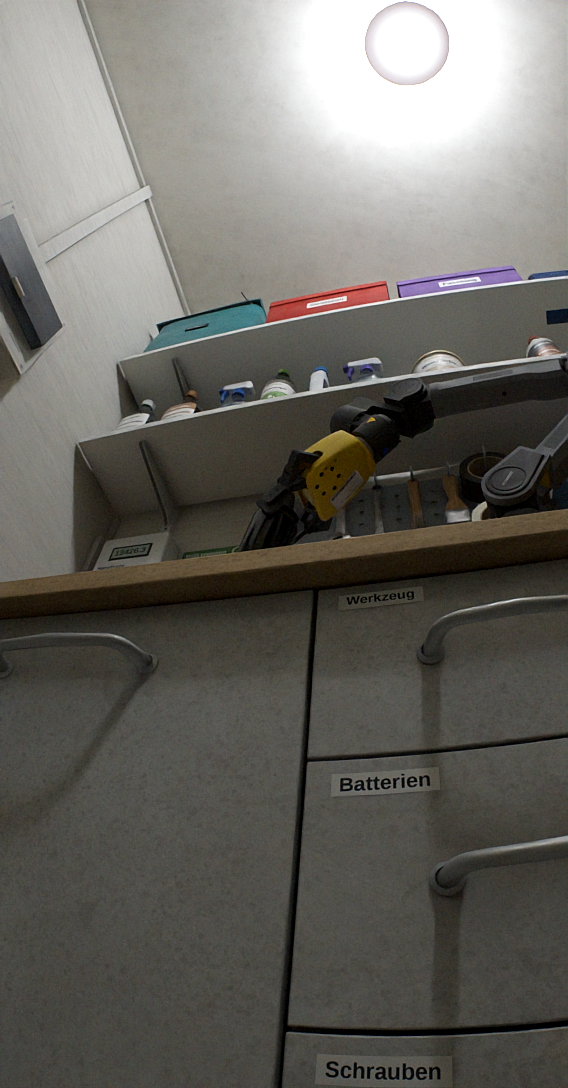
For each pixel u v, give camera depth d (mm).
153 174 1736
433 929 270
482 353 1415
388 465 1255
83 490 1291
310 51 1448
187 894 315
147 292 1752
